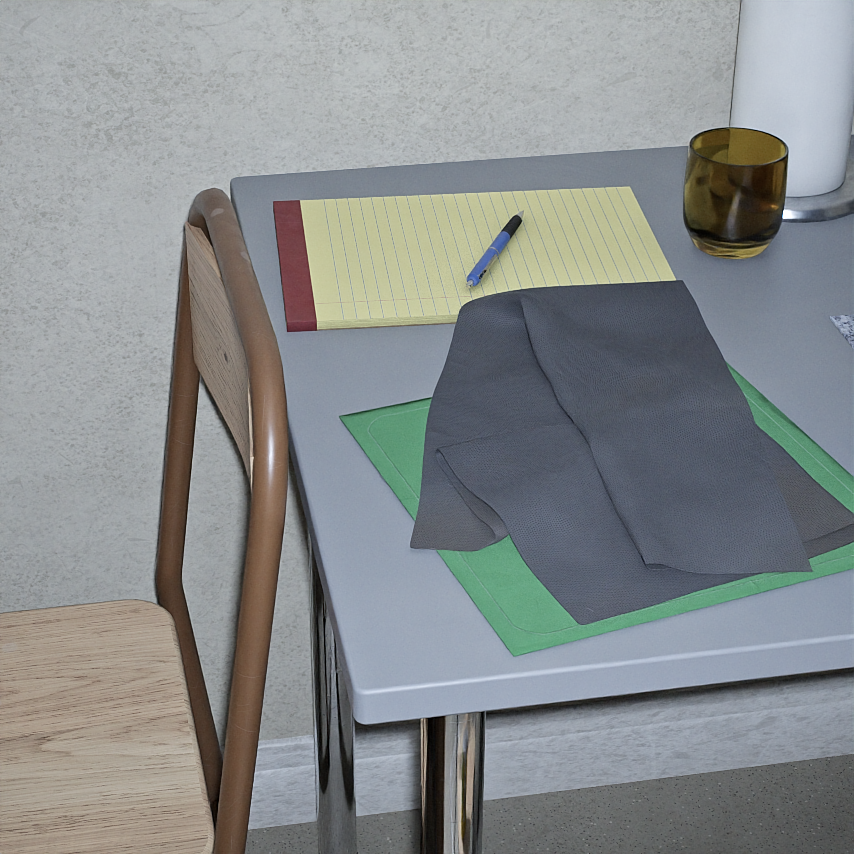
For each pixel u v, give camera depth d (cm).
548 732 203.1
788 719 208.1
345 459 125.5
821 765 210.9
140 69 158.7
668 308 142.1
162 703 148.5
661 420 127.8
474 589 113.0
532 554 115.7
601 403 129.7
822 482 123.2
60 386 172.5
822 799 206.3
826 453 126.0
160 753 143.5
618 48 165.7
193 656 166.0
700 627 110.4
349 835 193.6
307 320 140.0
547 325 136.9
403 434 127.8
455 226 153.8
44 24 155.3
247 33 158.8
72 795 139.5
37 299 167.7
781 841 200.7
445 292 144.0
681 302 142.7
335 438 127.7
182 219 166.3
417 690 105.8
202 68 159.7
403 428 128.5
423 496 121.2
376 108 164.4
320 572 117.4
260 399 116.3
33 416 173.5
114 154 162.1
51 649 154.1
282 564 187.0
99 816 137.7
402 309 141.6
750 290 146.4
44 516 179.2
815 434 128.5
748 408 129.5
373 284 145.0
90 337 170.5
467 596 112.8
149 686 150.2
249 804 128.1
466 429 128.2
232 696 123.6
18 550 180.6
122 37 157.0
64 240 165.3
